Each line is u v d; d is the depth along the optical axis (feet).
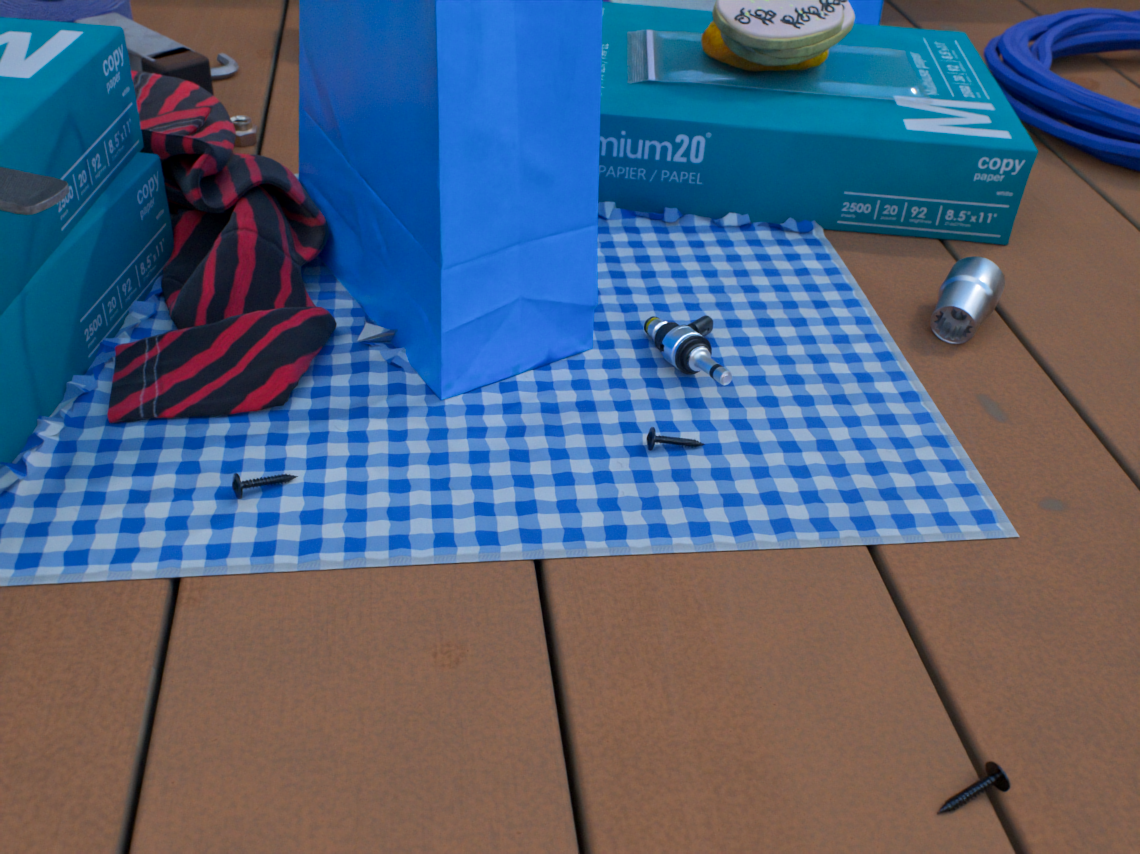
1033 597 1.508
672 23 2.639
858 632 1.438
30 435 1.617
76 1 2.754
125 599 1.404
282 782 1.213
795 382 1.868
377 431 1.695
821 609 1.466
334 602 1.422
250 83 2.732
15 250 1.540
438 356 1.720
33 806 1.172
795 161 2.225
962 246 2.295
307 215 2.008
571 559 1.510
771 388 1.850
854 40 2.628
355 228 1.899
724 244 2.232
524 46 1.552
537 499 1.597
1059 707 1.362
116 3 2.769
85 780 1.200
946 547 1.576
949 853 1.196
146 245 1.916
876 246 2.271
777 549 1.551
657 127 2.201
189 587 1.426
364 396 1.762
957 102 2.356
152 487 1.566
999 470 1.721
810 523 1.593
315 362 1.825
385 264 1.818
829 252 2.233
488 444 1.688
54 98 1.618
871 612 1.467
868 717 1.332
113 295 1.822
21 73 1.653
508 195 1.645
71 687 1.293
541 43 1.561
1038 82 2.741
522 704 1.315
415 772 1.233
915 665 1.401
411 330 1.792
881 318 2.052
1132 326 2.086
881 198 2.261
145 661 1.330
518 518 1.563
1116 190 2.559
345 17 1.730
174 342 1.780
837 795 1.244
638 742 1.283
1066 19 3.108
